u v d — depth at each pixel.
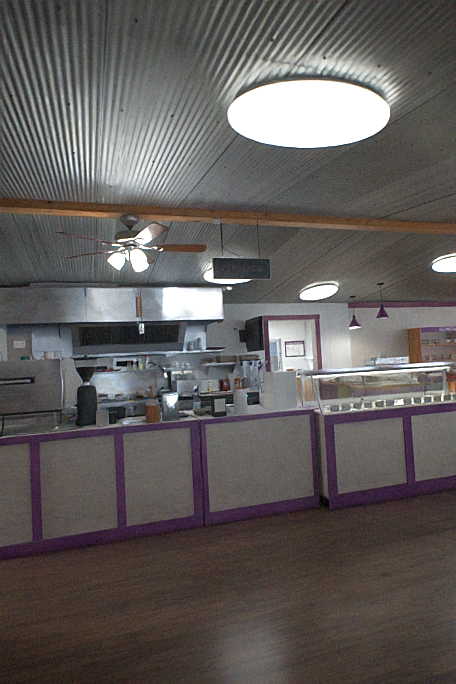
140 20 1.357
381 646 2.063
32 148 2.370
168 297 6.215
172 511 3.631
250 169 2.789
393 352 8.616
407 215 4.234
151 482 3.592
